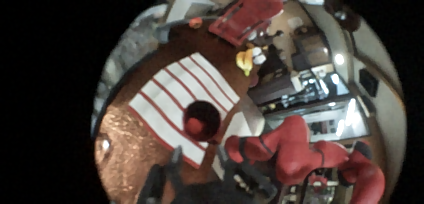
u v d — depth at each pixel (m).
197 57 0.222
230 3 0.409
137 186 0.061
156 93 0.135
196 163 0.206
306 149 0.233
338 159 0.214
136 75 0.073
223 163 0.110
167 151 0.154
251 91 1.876
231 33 0.288
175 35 0.143
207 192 0.059
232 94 0.333
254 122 2.070
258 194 0.075
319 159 0.218
